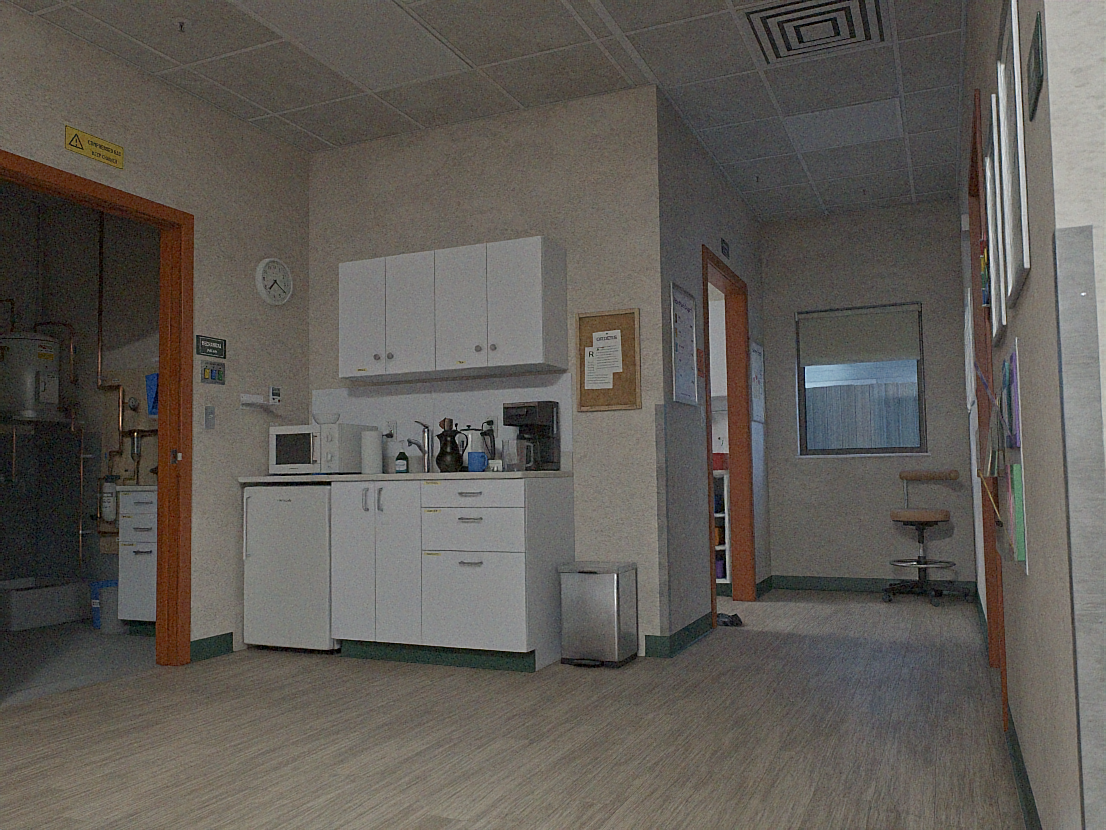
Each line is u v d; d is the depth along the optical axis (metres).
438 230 4.884
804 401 6.782
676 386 4.517
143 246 5.801
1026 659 2.128
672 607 4.315
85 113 3.892
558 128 4.615
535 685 3.719
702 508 4.918
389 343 4.607
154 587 4.964
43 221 6.211
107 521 5.786
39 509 6.081
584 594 4.099
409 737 2.999
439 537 4.117
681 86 4.449
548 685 3.715
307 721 3.219
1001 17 1.892
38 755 2.865
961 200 5.674
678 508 4.479
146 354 5.742
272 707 3.426
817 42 3.971
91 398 5.929
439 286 4.500
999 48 2.016
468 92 4.480
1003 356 2.470
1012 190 1.911
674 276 4.580
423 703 3.450
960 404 6.257
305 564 4.423
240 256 4.724
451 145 4.876
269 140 4.966
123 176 4.062
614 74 4.305
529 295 4.290
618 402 4.392
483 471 4.162
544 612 4.099
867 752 2.762
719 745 2.857
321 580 4.378
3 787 2.567
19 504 5.966
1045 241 1.412
